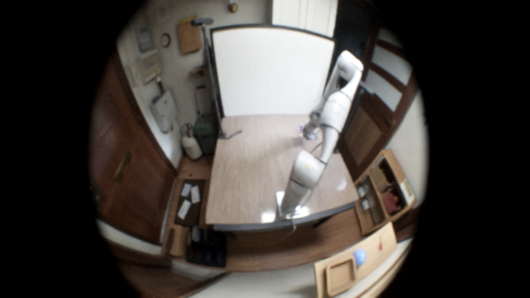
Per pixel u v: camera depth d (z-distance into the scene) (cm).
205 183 155.2
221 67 80.0
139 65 68.4
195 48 93.1
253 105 106.0
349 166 160.1
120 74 49.5
